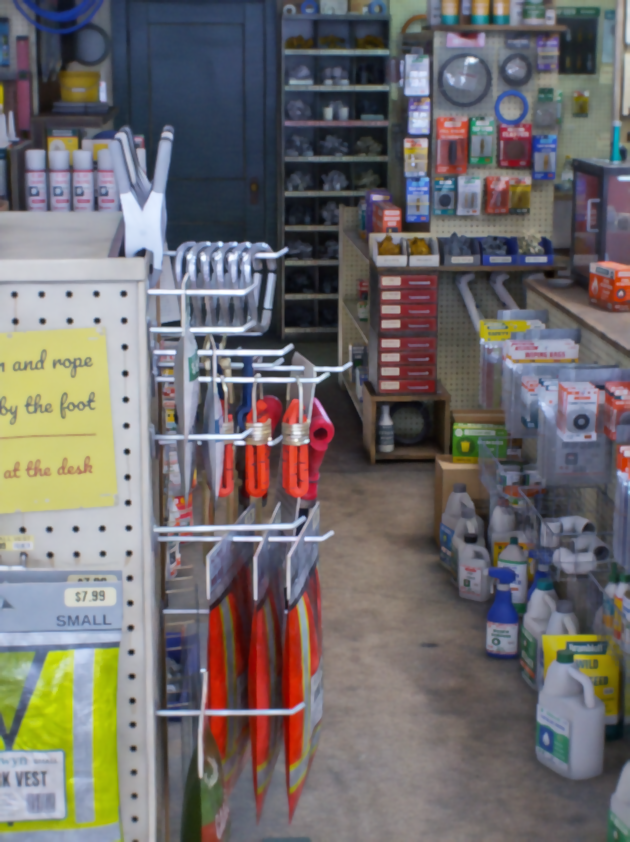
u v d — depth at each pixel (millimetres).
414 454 7254
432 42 7457
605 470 4605
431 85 7471
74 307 1577
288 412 2050
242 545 2051
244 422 2048
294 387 2310
